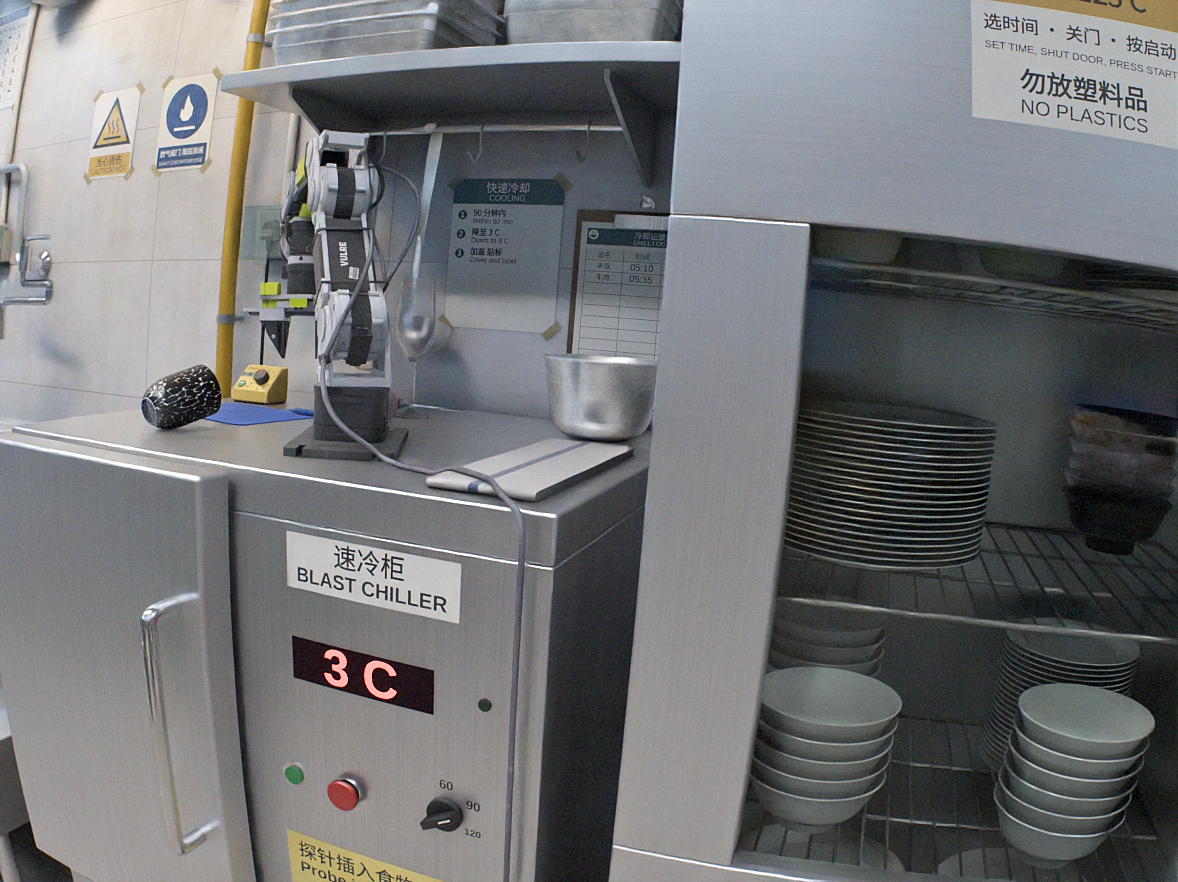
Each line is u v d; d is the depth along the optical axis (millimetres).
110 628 931
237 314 1695
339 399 1046
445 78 1253
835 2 683
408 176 1550
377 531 869
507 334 1530
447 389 1575
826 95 697
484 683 856
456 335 1558
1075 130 637
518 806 863
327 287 1081
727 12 711
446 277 1551
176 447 986
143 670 922
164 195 1725
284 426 1211
